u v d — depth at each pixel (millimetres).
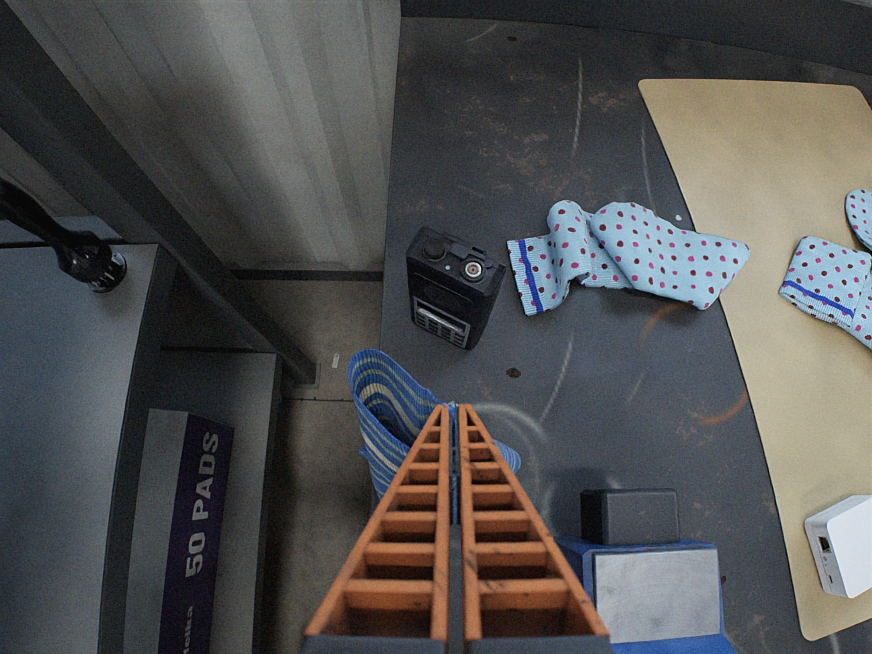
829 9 461
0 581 402
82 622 395
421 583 87
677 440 393
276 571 1135
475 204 461
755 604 350
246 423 920
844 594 323
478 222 455
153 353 513
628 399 404
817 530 349
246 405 931
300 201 1020
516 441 393
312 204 1032
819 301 417
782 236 453
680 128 492
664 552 249
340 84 704
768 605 349
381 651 73
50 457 442
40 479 435
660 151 484
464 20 542
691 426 396
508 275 438
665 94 508
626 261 409
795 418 396
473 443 139
